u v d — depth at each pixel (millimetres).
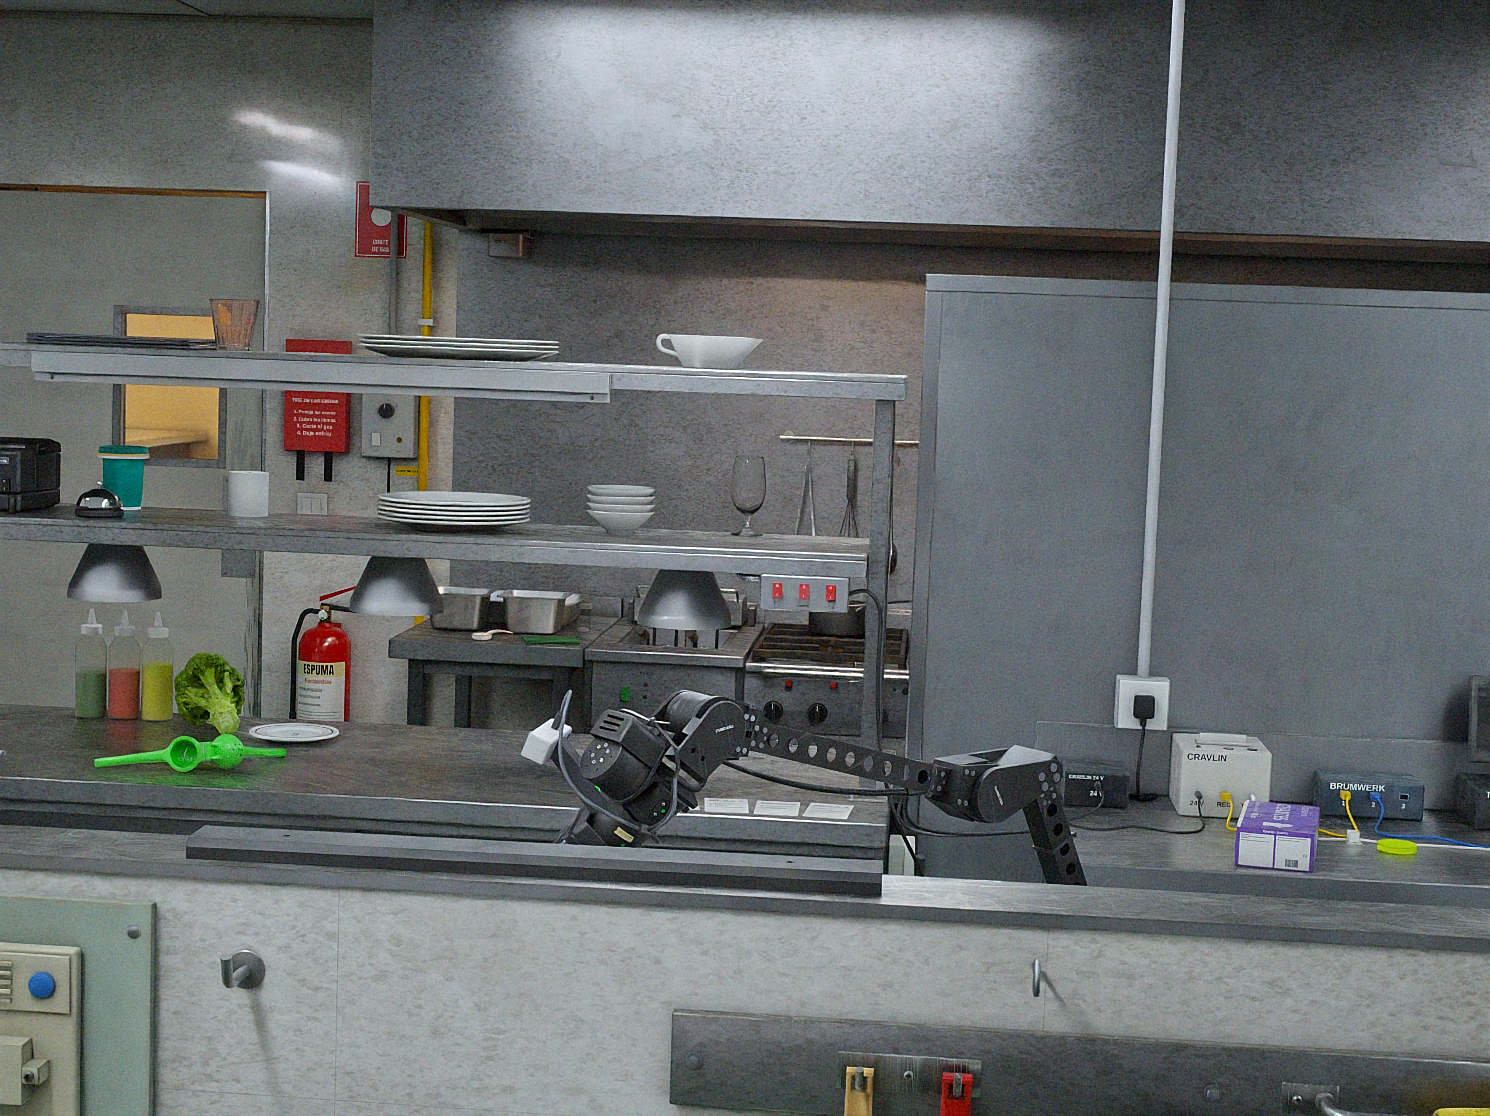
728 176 5215
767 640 5880
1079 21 5115
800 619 6179
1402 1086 1841
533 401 6309
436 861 1930
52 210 6439
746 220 6010
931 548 3996
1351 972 1851
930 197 5179
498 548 3840
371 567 3999
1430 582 3925
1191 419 3936
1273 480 3933
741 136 5204
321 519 4099
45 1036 1927
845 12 5159
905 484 6239
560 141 5242
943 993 1882
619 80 5217
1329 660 3952
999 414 3965
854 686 5577
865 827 3649
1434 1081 1839
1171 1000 1866
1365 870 3437
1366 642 3944
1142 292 3923
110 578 4013
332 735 4185
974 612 3999
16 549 6537
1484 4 5034
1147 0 5097
